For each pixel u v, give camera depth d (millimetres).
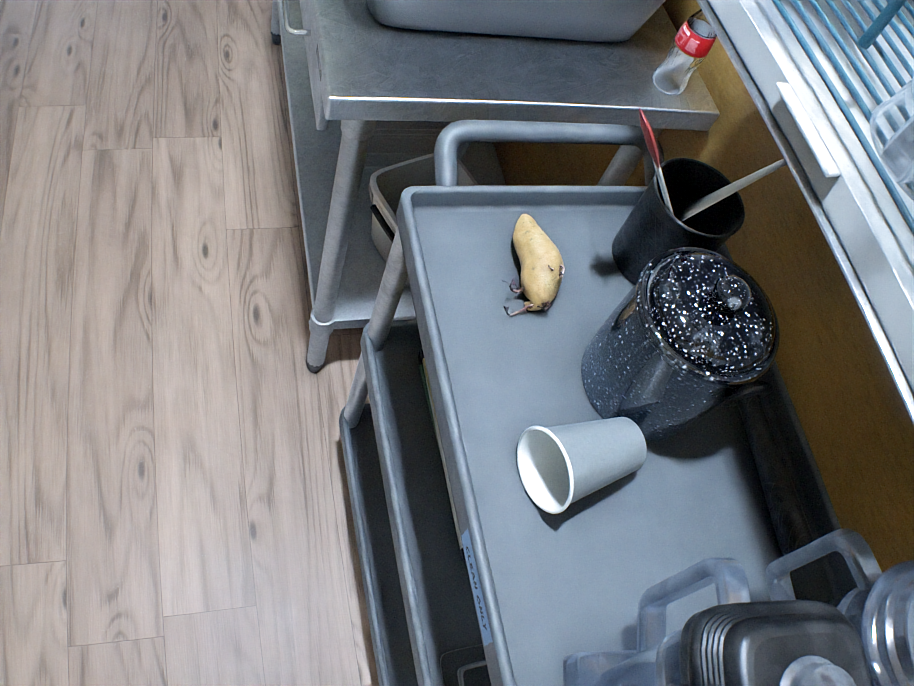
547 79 1020
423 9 969
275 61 2162
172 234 1794
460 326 854
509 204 954
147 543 1434
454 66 990
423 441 1136
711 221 923
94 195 1799
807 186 586
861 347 881
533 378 841
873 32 575
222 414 1602
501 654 653
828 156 556
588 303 911
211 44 2142
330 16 988
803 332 978
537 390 835
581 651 701
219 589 1423
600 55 1076
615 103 1027
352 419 1438
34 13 2060
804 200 959
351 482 1392
